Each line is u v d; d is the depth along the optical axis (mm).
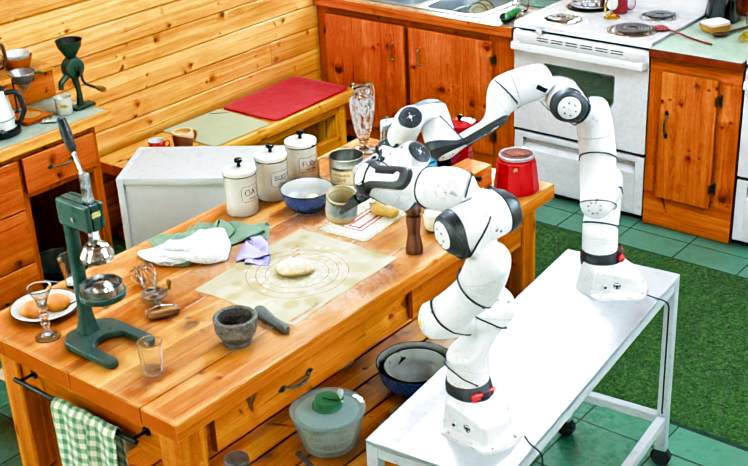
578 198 6158
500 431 3066
